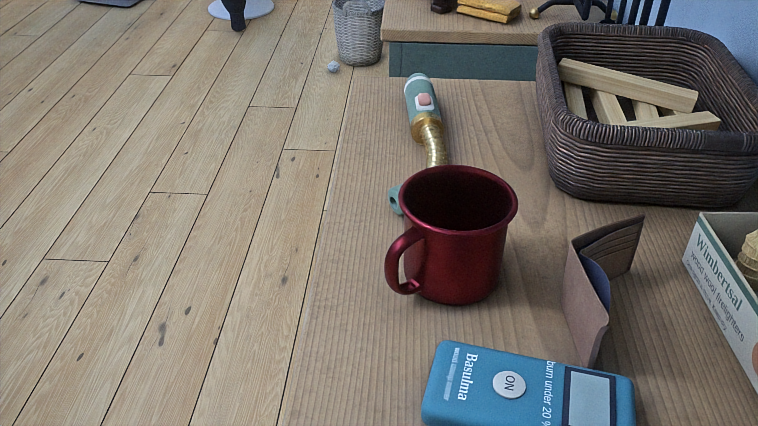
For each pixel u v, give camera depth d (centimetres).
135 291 172.9
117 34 311.0
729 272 47.4
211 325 163.5
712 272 49.8
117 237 190.7
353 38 274.8
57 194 207.4
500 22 113.1
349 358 46.4
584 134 56.4
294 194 208.3
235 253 185.4
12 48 297.1
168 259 183.1
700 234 51.6
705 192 58.7
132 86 267.8
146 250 186.1
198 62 286.7
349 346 47.2
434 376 42.2
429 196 52.7
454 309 50.3
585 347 45.3
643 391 44.3
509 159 67.4
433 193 52.7
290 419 42.3
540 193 62.6
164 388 148.1
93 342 158.8
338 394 43.9
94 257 183.6
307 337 47.9
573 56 76.1
